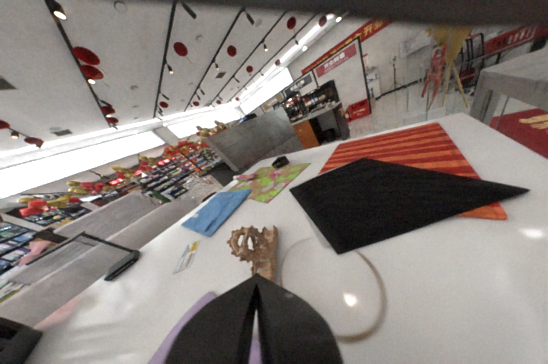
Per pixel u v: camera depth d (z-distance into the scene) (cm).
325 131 274.0
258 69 557.1
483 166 16.3
